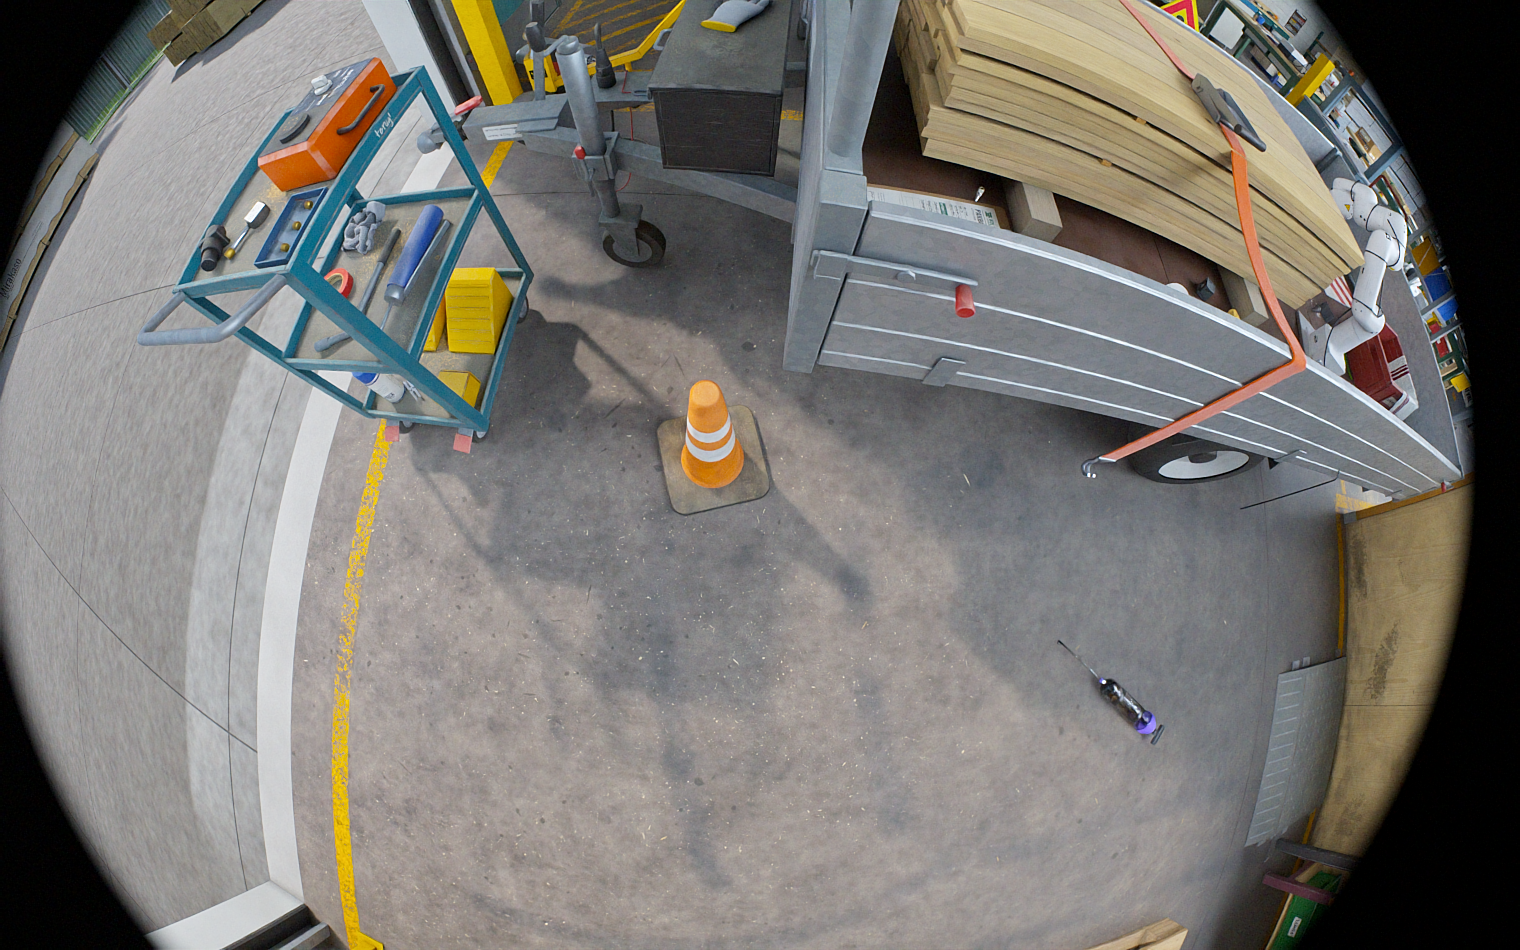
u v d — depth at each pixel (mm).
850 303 612
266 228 594
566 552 1311
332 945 892
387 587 1277
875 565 1300
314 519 1328
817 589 1285
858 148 448
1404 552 823
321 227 569
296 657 1205
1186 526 1308
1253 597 1224
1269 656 1154
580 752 1170
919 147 865
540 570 1298
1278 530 1288
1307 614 1180
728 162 1011
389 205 1041
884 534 1321
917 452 1380
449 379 1214
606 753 1171
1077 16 550
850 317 644
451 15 1224
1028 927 969
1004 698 1194
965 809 1110
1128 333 528
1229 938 761
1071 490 1348
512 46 1850
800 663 1235
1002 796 1114
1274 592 1222
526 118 1100
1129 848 1016
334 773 1109
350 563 1293
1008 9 523
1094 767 1116
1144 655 1202
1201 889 901
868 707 1201
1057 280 473
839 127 425
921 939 990
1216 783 1040
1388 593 891
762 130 908
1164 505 1330
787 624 1262
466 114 1701
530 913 1022
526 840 1093
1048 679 1202
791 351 754
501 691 1209
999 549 1305
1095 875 1002
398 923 967
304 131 524
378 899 989
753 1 885
